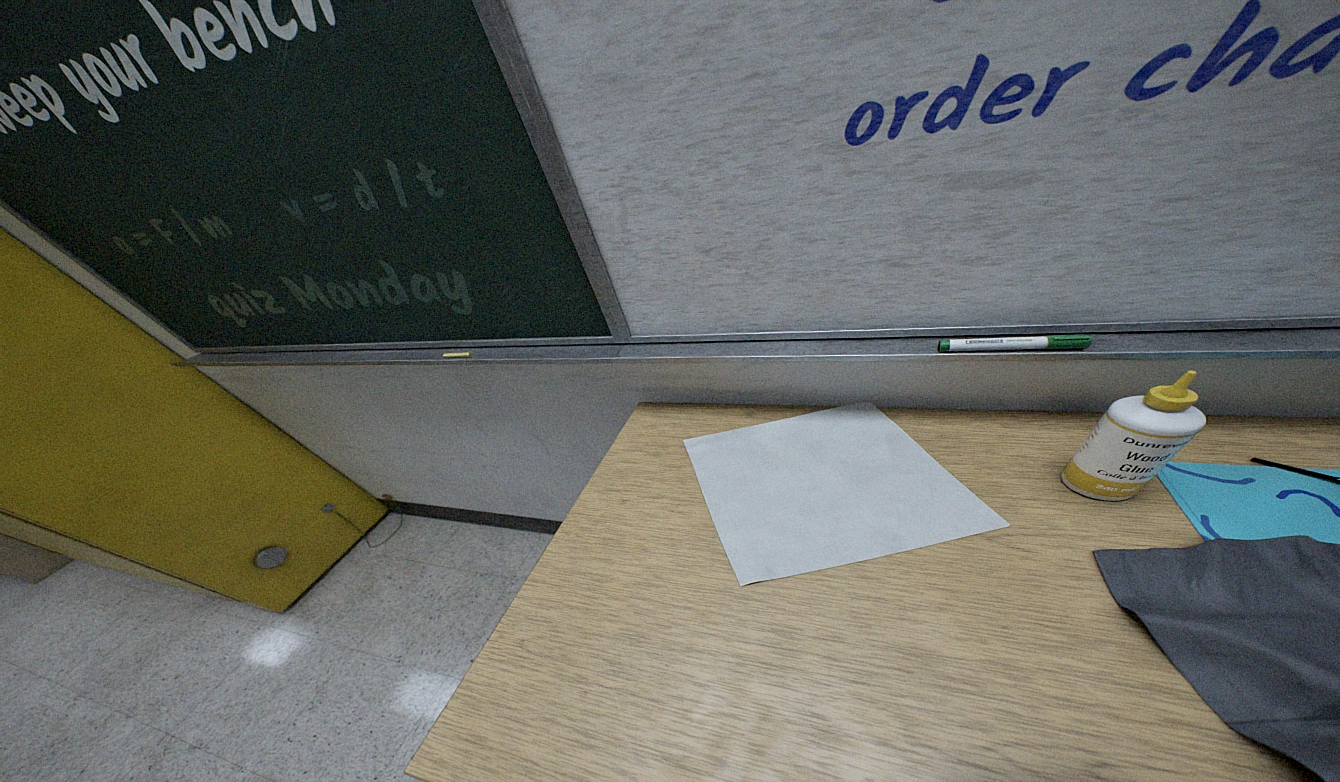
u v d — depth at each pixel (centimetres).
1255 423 51.6
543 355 70.2
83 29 50.5
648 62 40.5
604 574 49.8
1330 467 45.5
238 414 120.5
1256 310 44.4
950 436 58.2
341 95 49.4
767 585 45.4
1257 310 44.4
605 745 36.3
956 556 44.5
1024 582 41.3
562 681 41.0
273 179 60.4
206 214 68.5
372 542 154.1
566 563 51.9
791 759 33.5
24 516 89.4
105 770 105.8
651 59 40.2
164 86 53.6
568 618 46.1
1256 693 31.6
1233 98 33.6
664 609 45.1
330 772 97.2
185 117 56.2
